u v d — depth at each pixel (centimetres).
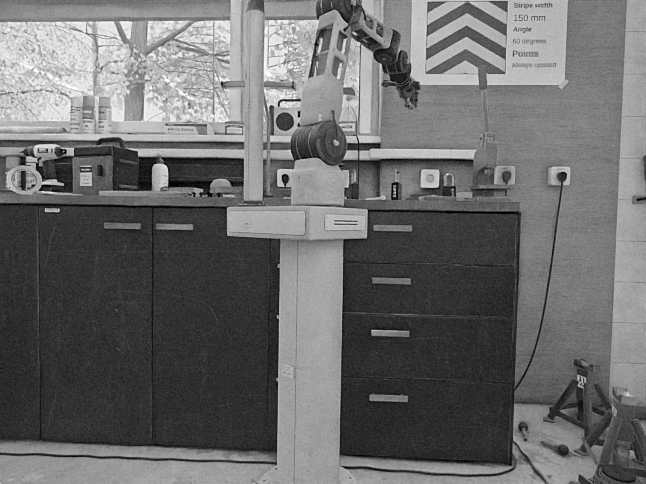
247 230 114.3
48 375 166.3
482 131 208.2
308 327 109.8
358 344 159.1
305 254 109.2
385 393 159.2
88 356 165.1
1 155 223.5
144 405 164.6
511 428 157.2
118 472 149.0
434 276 156.6
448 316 157.8
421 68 208.5
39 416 167.2
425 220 156.0
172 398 163.9
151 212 161.5
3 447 163.6
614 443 150.3
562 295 209.1
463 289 156.2
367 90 229.7
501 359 156.4
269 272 160.3
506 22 205.5
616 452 154.5
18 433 167.9
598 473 148.6
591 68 204.2
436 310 157.0
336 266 112.3
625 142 210.4
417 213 156.0
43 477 145.4
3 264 165.5
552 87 205.6
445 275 156.3
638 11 207.7
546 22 204.4
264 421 162.2
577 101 205.2
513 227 154.3
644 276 212.4
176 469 151.4
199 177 211.2
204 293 161.6
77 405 166.1
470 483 146.4
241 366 161.9
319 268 109.5
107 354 164.6
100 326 164.3
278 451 116.5
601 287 207.9
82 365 165.3
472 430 158.0
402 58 140.0
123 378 164.6
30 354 166.3
